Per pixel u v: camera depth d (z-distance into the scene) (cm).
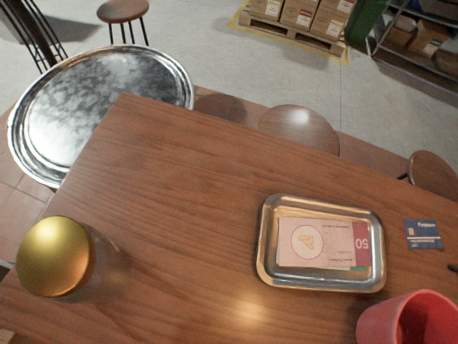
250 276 31.3
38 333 24.1
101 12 117.0
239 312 28.9
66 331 24.6
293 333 28.1
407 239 36.2
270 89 205.8
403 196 40.3
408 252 35.1
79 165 35.6
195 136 40.8
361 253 33.8
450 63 251.2
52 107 63.0
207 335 27.0
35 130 58.6
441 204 40.6
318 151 42.4
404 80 252.6
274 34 251.7
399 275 33.1
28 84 181.2
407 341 27.1
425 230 37.3
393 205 39.1
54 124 60.2
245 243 33.4
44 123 60.0
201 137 40.8
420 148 200.1
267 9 232.3
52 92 65.7
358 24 248.9
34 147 56.1
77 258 18.2
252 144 41.4
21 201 133.3
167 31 234.0
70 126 60.5
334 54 248.8
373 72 247.1
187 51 219.3
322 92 213.9
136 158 37.5
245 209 35.8
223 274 31.0
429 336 25.0
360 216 36.4
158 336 26.2
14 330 24.0
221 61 216.7
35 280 16.7
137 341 25.5
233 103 192.5
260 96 200.1
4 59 193.3
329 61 241.6
